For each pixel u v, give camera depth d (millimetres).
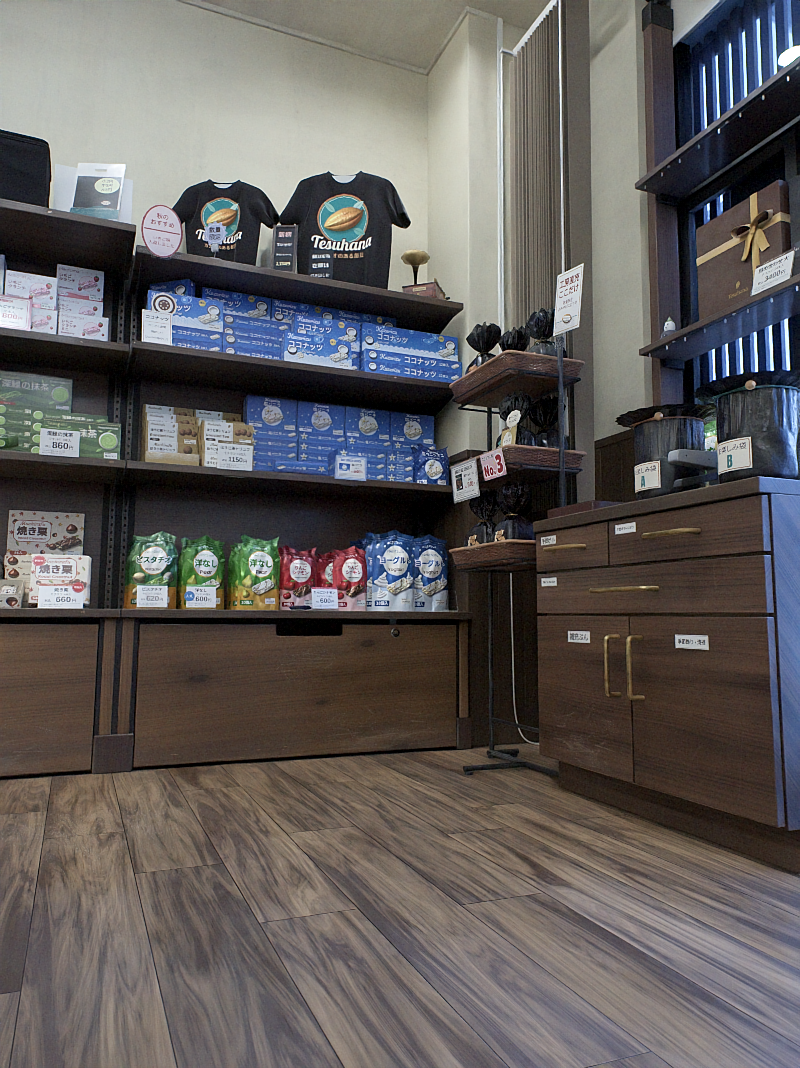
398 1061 785
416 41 3157
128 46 2851
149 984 945
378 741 2509
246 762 2364
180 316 2506
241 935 1089
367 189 2920
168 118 2880
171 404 2758
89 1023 857
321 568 2741
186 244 2765
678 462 1620
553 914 1173
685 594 1575
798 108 2061
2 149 2334
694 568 1556
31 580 2186
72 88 2760
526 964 1004
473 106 2956
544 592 2049
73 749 2170
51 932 1099
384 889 1273
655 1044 822
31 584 2181
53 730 2156
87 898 1230
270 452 2702
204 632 2336
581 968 995
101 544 2612
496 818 1726
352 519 2973
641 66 2570
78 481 2599
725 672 1470
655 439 1730
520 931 1109
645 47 2556
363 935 1091
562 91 2543
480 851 1483
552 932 1106
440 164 3158
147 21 2888
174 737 2274
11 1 2713
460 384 2460
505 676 2747
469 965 1000
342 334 2714
